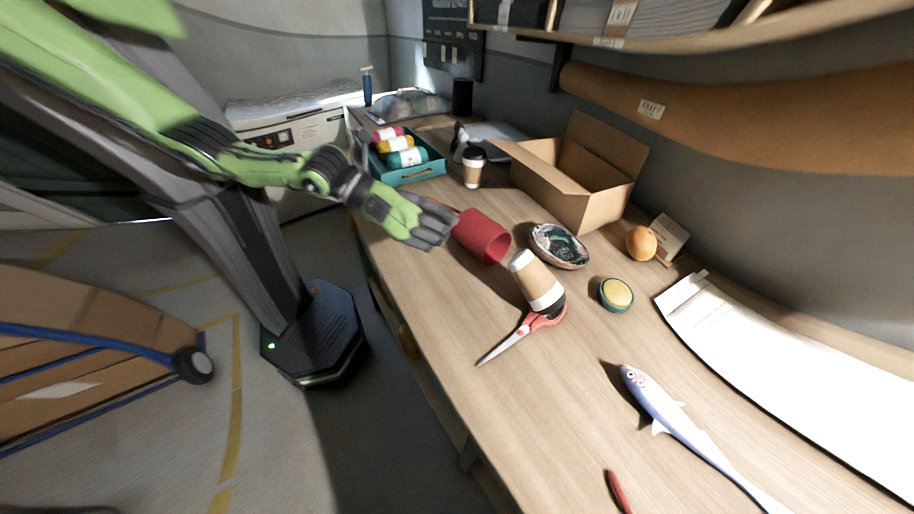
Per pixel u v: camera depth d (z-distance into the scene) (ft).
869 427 1.325
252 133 4.960
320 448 3.506
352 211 2.423
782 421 1.337
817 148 1.329
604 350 1.610
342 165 1.437
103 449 3.549
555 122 3.323
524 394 1.435
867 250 1.660
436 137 3.501
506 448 1.235
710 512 1.083
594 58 2.446
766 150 1.417
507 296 1.869
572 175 2.878
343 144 6.300
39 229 6.374
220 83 5.749
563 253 2.121
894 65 1.290
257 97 6.140
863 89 1.281
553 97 3.153
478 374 1.510
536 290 1.598
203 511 3.090
